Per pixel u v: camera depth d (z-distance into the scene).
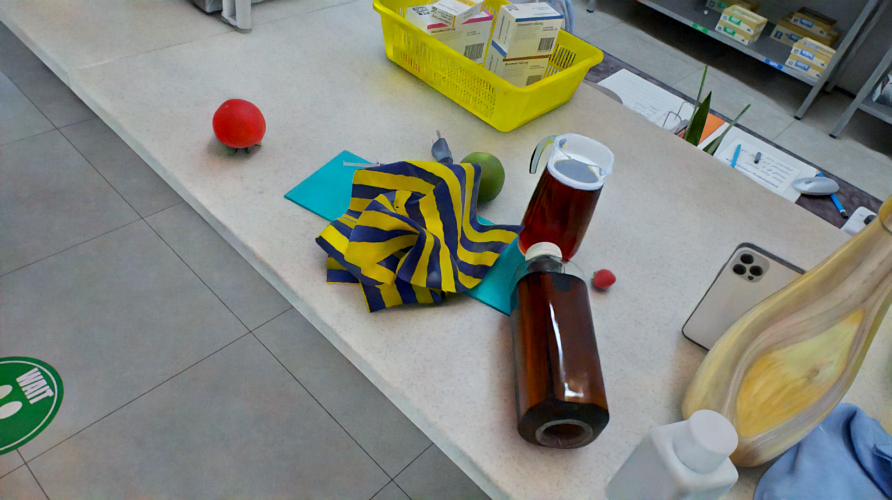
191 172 0.754
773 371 0.496
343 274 0.675
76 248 1.904
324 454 1.578
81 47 0.902
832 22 3.421
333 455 1.580
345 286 0.668
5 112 2.292
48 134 2.248
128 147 2.273
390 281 0.660
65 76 0.864
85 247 1.913
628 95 1.619
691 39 3.913
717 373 0.543
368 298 0.660
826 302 0.469
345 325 0.632
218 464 1.513
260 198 0.742
